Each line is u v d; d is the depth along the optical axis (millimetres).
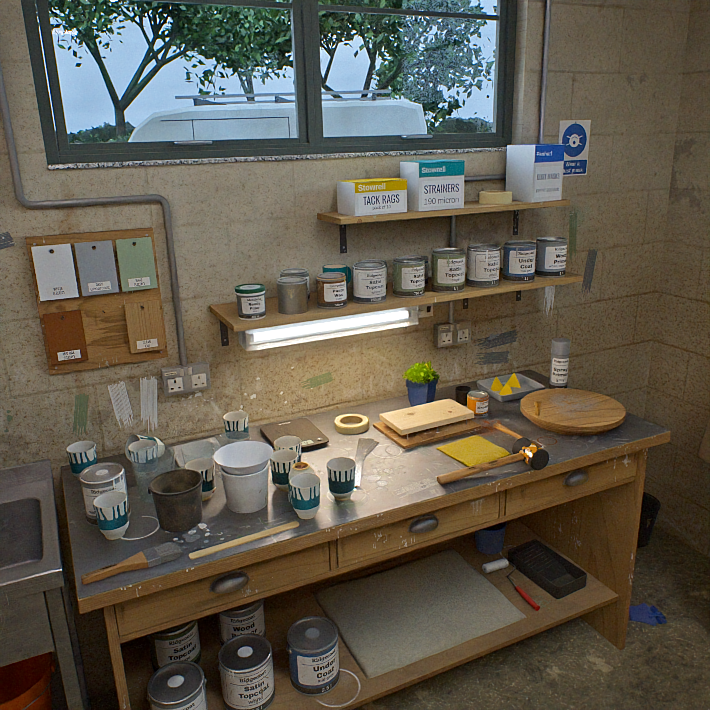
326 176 2174
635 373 3071
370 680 2067
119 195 1919
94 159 1917
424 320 2489
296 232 2181
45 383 1968
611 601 2402
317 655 1972
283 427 2238
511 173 2400
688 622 2588
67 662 1693
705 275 2766
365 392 2461
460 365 2619
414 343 2497
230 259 2110
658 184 2820
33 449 2003
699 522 2985
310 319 1976
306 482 1760
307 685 2004
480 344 2632
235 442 1835
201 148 2037
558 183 2376
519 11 2367
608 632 2497
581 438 2140
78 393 2017
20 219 1827
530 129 2468
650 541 3102
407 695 2286
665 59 2657
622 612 2414
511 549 2612
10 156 1759
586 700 2246
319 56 2127
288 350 2281
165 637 2049
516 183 2387
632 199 2779
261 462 1808
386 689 2032
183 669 1912
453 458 2030
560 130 2523
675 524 3108
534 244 2299
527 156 2318
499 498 2008
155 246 2000
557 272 2370
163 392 2130
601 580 2487
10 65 1724
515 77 2439
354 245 2283
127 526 1674
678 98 2741
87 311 1953
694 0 2621
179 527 1681
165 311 2064
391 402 2471
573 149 2573
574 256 2724
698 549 3012
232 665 1923
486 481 1892
